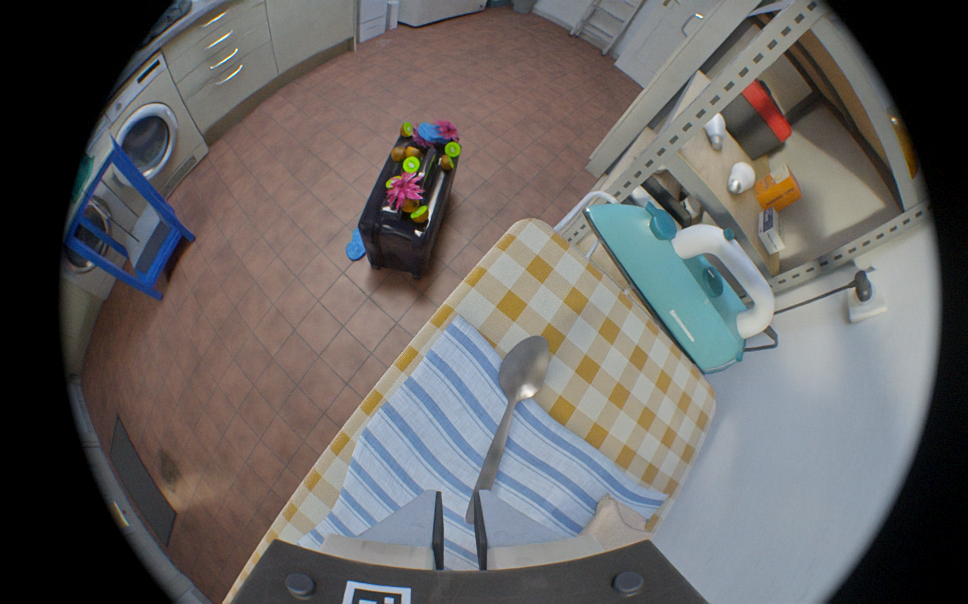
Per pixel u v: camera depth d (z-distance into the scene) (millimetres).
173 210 840
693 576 225
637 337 323
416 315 1134
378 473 218
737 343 300
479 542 74
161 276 782
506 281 297
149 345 685
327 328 1025
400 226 864
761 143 510
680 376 329
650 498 275
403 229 865
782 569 116
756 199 498
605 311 320
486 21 1909
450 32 1722
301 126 1193
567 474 261
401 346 1089
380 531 67
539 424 267
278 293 994
